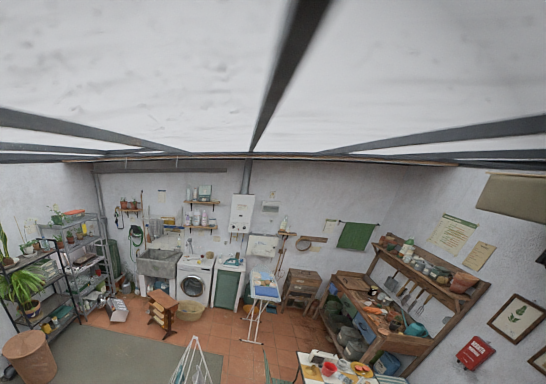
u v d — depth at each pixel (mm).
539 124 404
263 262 3667
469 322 1564
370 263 2976
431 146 1123
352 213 2888
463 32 201
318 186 2852
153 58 312
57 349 3023
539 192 895
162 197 3593
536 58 228
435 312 1879
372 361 2416
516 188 992
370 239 2981
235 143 1520
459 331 1632
